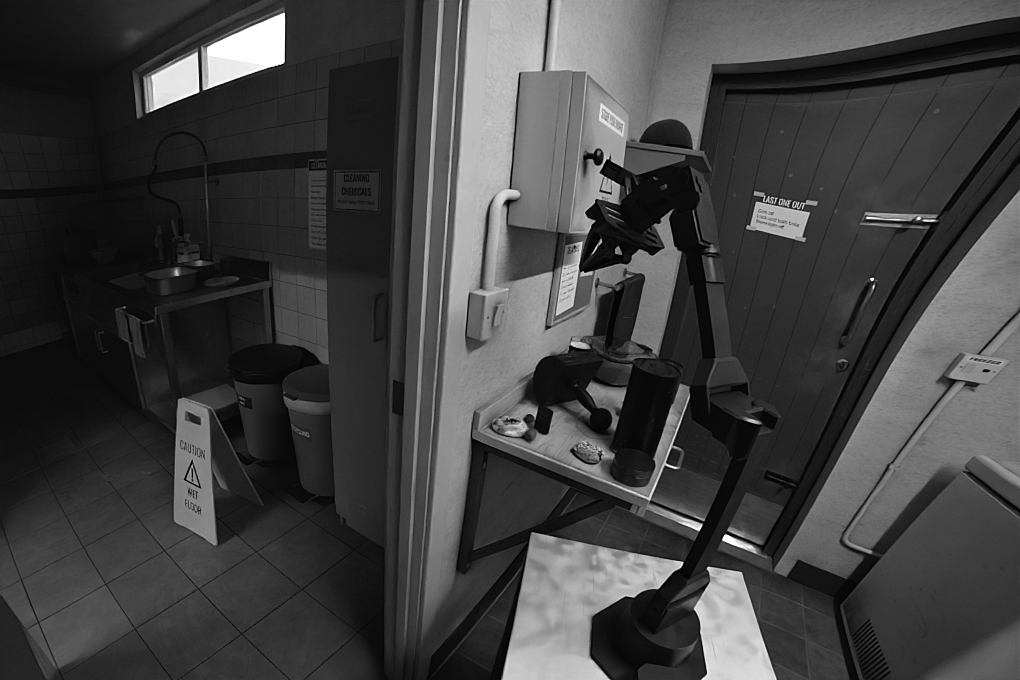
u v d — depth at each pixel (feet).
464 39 1.783
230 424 9.072
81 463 7.432
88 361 11.047
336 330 5.124
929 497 4.348
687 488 6.901
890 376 4.228
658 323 5.913
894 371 4.191
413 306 2.502
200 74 7.558
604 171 1.968
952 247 3.837
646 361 2.948
